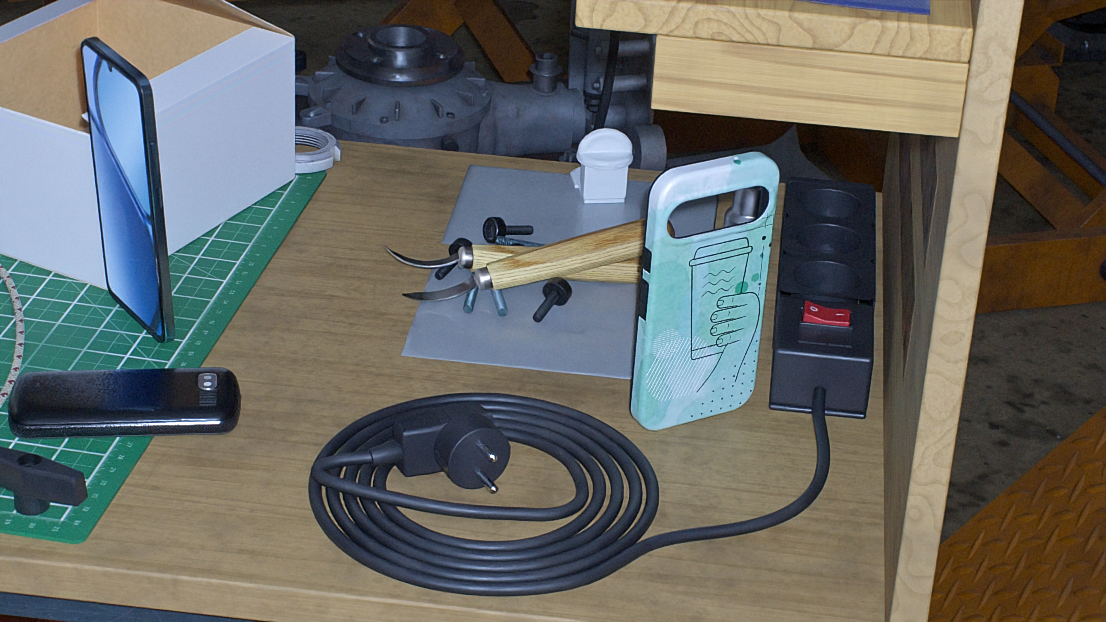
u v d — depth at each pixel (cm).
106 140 133.0
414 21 334.9
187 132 142.8
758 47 99.9
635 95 254.5
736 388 131.7
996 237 317.7
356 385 133.0
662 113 356.8
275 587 115.8
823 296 137.0
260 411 130.0
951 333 104.7
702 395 130.6
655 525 122.2
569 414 130.4
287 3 408.7
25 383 128.4
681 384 129.3
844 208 149.2
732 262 127.1
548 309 140.6
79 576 116.8
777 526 122.7
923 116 100.5
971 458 289.3
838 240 144.9
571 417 130.4
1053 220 327.4
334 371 134.2
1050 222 327.7
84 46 131.6
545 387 133.9
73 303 139.1
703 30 99.9
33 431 125.5
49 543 118.0
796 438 130.4
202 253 145.5
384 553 117.7
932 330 104.9
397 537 119.3
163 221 131.0
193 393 128.3
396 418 128.9
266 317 139.3
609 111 258.1
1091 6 356.8
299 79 250.7
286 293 142.0
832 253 145.0
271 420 129.3
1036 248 317.8
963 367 105.5
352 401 131.5
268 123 150.5
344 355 135.9
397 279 144.3
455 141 243.1
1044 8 363.3
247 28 152.0
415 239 149.1
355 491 121.3
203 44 154.4
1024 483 259.2
